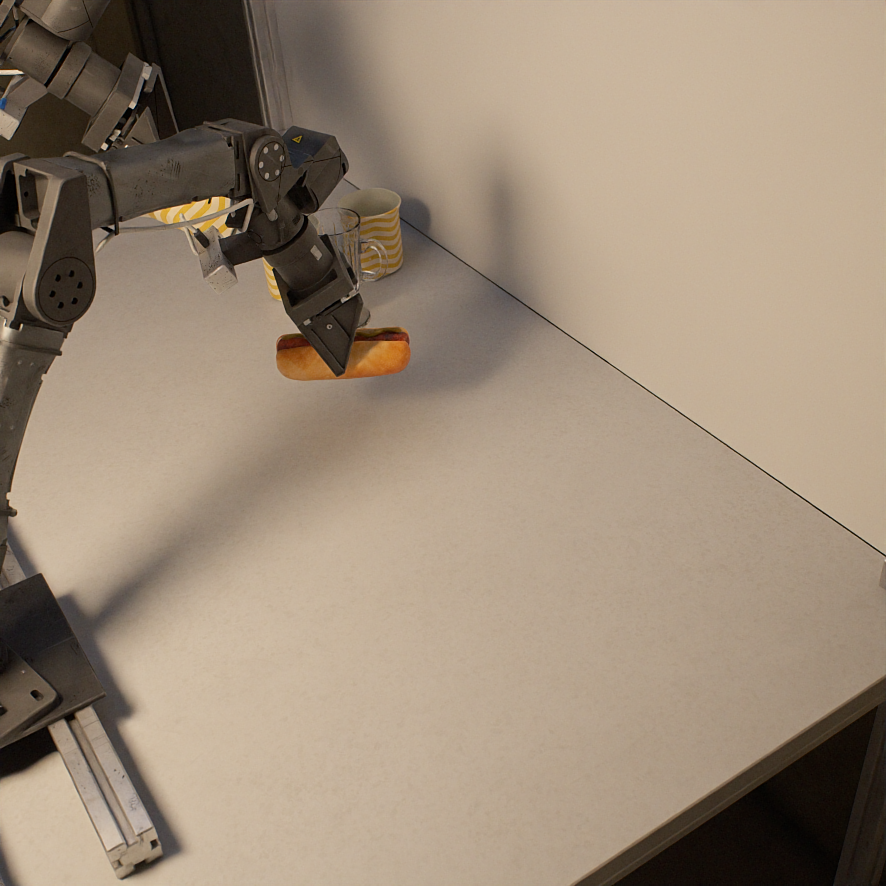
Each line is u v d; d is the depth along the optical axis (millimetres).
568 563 1170
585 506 1236
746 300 1176
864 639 1066
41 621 1094
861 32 932
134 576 1200
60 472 1346
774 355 1173
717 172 1139
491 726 1018
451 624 1116
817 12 961
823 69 979
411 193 1721
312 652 1101
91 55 1169
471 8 1396
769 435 1229
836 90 976
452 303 1578
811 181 1039
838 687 1025
